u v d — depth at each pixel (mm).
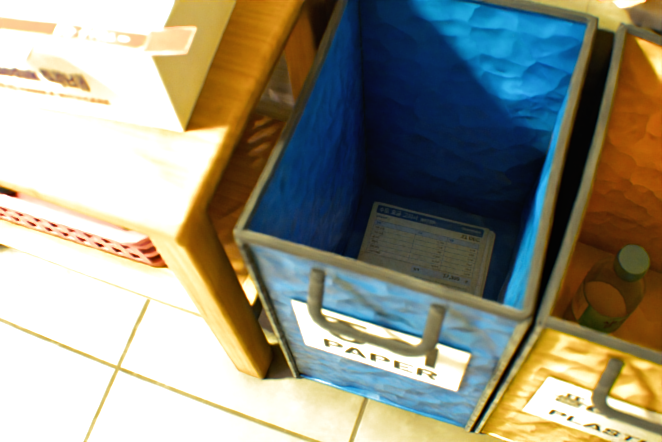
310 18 687
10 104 579
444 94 781
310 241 777
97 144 557
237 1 608
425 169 930
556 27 641
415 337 628
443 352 639
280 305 682
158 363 929
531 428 794
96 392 917
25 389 922
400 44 733
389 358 709
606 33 649
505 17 652
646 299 922
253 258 595
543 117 760
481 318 550
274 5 604
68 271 988
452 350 626
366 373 804
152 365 928
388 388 829
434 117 825
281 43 605
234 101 566
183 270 615
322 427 885
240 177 876
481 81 741
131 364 930
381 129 880
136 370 926
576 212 544
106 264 839
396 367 730
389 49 746
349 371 824
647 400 582
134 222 532
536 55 680
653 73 642
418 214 983
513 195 912
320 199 769
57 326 956
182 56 524
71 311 964
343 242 946
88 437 893
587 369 569
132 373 925
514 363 605
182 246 560
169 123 550
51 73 524
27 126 569
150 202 534
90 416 904
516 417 767
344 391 902
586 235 937
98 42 477
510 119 777
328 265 554
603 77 675
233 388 911
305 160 670
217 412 899
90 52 488
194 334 943
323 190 768
